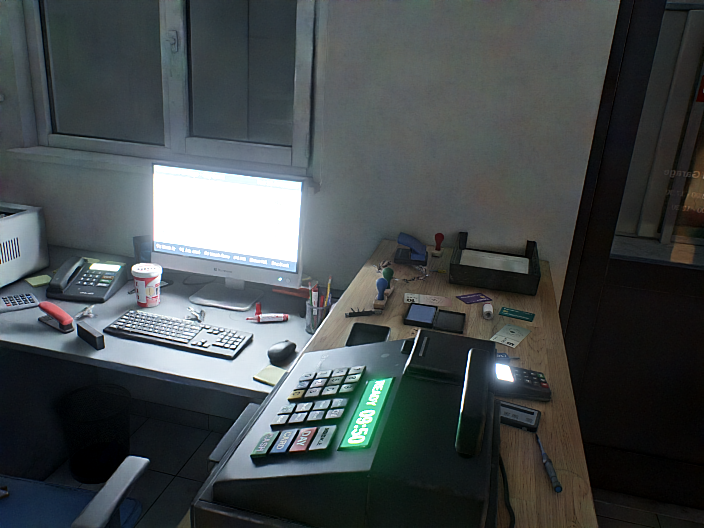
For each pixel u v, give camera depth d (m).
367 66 1.952
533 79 1.843
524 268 1.880
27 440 2.112
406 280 1.717
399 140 2.003
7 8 2.202
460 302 1.618
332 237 2.174
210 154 2.245
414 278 1.721
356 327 1.406
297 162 2.171
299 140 2.143
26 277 2.145
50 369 2.175
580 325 2.185
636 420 2.264
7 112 2.342
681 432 2.235
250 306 2.013
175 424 2.606
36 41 2.298
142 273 1.922
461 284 1.735
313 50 2.052
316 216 2.163
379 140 2.019
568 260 2.051
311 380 0.914
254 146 2.192
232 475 0.721
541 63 1.823
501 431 1.071
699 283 2.037
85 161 2.245
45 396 2.170
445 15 1.846
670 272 2.049
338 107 2.018
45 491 1.547
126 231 2.382
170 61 2.122
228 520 0.713
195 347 1.718
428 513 0.651
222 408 2.547
